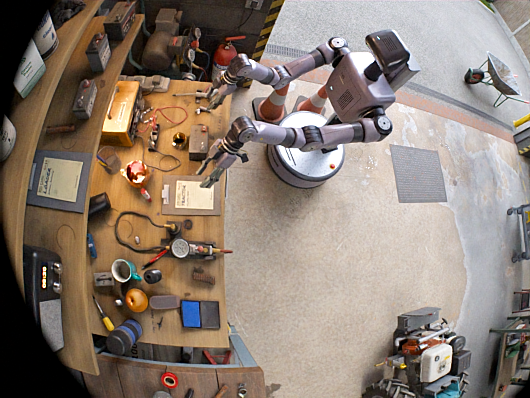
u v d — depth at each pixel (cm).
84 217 50.1
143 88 102.0
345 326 182.5
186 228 95.2
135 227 88.3
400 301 204.5
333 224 204.3
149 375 65.3
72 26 32.4
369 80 112.4
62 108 53.5
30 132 25.7
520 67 580.3
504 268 270.8
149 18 127.3
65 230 46.8
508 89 321.0
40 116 27.3
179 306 85.4
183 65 124.5
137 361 69.9
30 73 24.5
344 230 206.0
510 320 254.1
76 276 44.9
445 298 222.2
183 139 104.9
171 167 100.3
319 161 185.6
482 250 260.4
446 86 325.6
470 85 360.5
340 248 200.4
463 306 228.0
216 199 103.0
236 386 75.5
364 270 201.8
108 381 56.9
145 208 91.9
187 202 98.3
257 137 85.8
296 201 199.5
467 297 233.2
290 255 185.9
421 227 234.3
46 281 33.8
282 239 187.4
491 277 256.1
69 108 54.5
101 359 59.8
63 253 44.9
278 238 186.6
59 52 30.4
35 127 26.3
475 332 225.2
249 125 81.5
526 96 504.9
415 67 109.6
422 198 244.5
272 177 198.5
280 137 93.5
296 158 180.2
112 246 82.5
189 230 96.1
